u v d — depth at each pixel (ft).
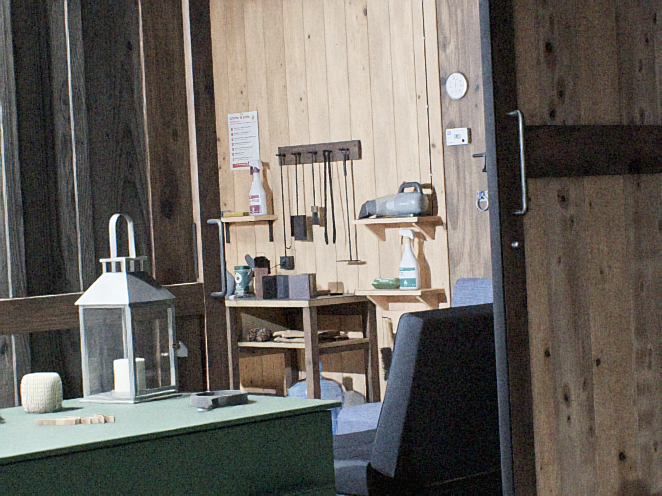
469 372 16.972
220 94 27.953
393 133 25.244
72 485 9.005
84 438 9.192
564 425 15.343
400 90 25.094
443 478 17.653
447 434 17.022
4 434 9.555
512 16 14.839
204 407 10.203
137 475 9.308
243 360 27.902
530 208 15.063
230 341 25.987
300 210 26.751
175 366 11.102
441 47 24.518
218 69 27.955
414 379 16.398
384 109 25.348
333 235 25.830
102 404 10.845
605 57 15.877
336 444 18.470
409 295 25.188
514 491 14.737
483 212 23.957
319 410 10.231
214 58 28.011
